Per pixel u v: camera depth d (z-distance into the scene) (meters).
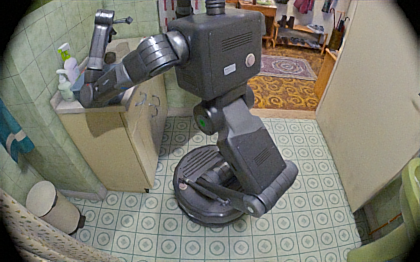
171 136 1.794
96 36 0.632
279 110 2.063
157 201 1.387
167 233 1.238
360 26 1.145
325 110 1.787
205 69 0.575
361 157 1.261
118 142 1.009
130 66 0.547
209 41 0.529
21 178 0.945
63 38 0.827
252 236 1.240
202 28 0.497
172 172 1.552
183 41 0.545
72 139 0.990
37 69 0.679
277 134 1.843
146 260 1.109
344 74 1.445
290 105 2.132
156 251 1.153
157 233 1.234
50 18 0.684
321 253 1.138
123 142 1.009
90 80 0.658
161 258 1.126
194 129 1.856
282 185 0.827
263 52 2.983
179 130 1.844
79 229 1.189
